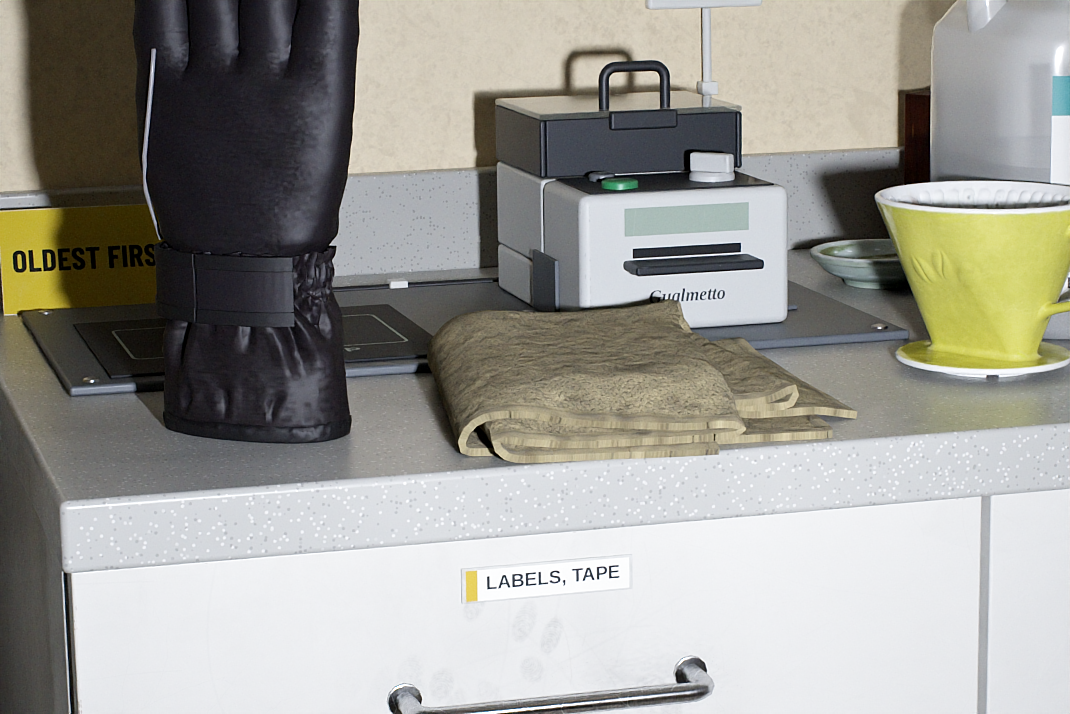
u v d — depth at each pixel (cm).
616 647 143.2
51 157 190.4
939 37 174.1
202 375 144.4
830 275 192.3
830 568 145.6
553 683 142.6
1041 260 153.7
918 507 146.3
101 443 144.0
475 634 141.0
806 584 145.4
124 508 132.5
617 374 143.3
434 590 140.0
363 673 139.8
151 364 160.6
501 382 142.7
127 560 133.0
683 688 140.5
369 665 139.8
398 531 136.3
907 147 199.0
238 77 141.4
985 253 153.3
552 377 142.6
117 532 132.6
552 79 198.7
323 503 135.0
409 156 197.0
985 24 168.8
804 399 148.0
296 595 138.2
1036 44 163.3
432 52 196.1
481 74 197.3
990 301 155.1
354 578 138.8
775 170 202.4
